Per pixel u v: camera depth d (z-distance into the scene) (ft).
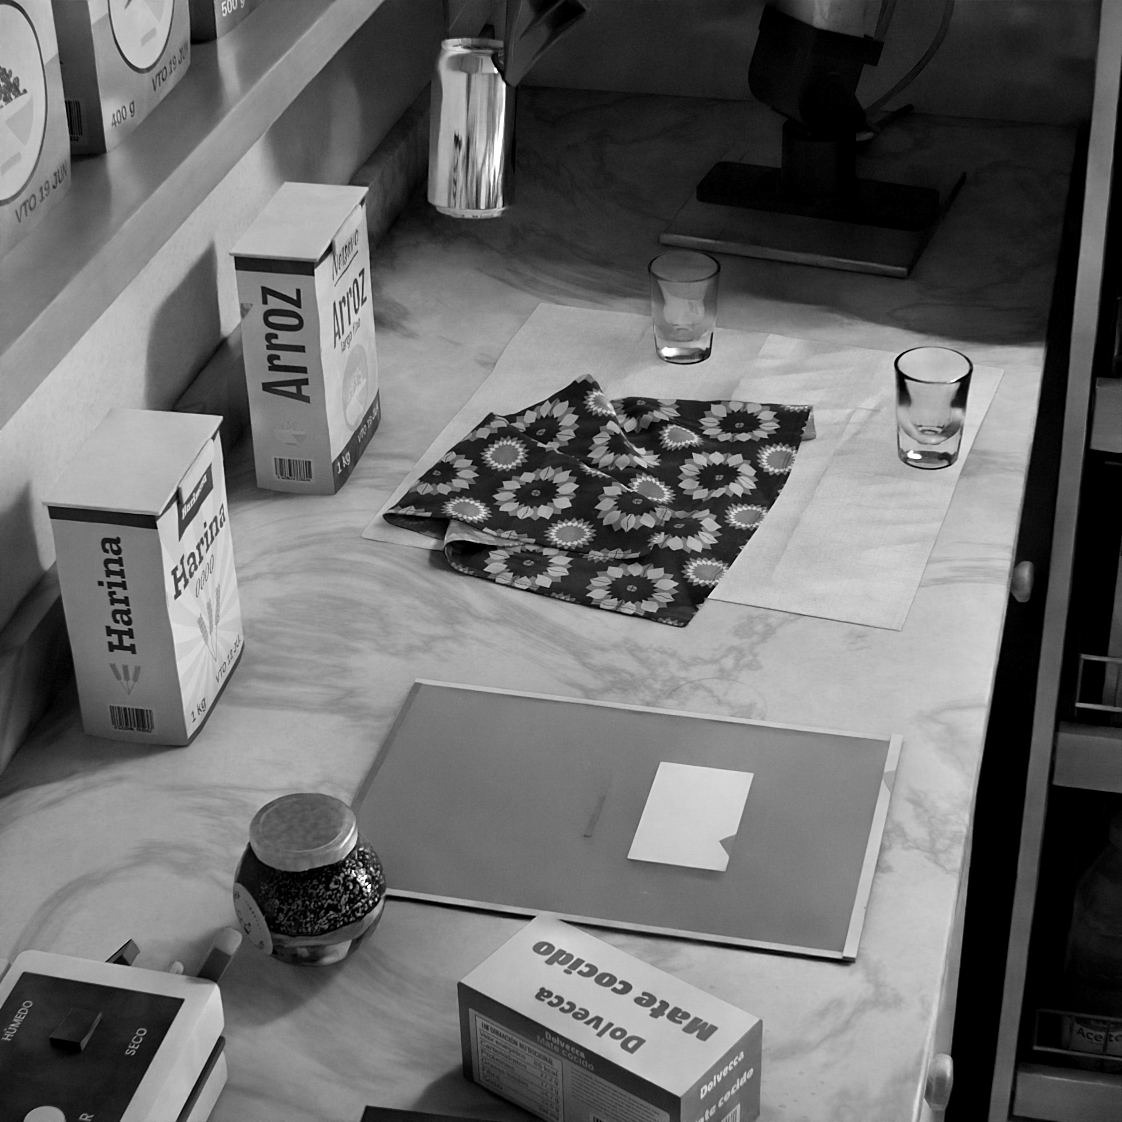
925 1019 3.992
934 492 5.415
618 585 5.113
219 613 4.781
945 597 5.061
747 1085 3.735
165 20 3.113
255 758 4.651
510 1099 3.846
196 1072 3.695
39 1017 3.694
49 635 4.769
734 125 7.261
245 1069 3.934
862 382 5.856
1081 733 6.578
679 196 6.825
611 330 6.118
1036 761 6.657
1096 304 5.872
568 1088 3.728
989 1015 8.203
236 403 5.659
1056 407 7.764
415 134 6.814
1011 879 8.805
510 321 6.190
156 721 4.670
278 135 5.921
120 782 4.596
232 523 5.388
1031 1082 7.313
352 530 5.349
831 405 5.766
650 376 5.909
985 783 8.647
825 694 4.780
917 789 4.515
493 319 6.202
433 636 4.989
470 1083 3.896
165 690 4.625
